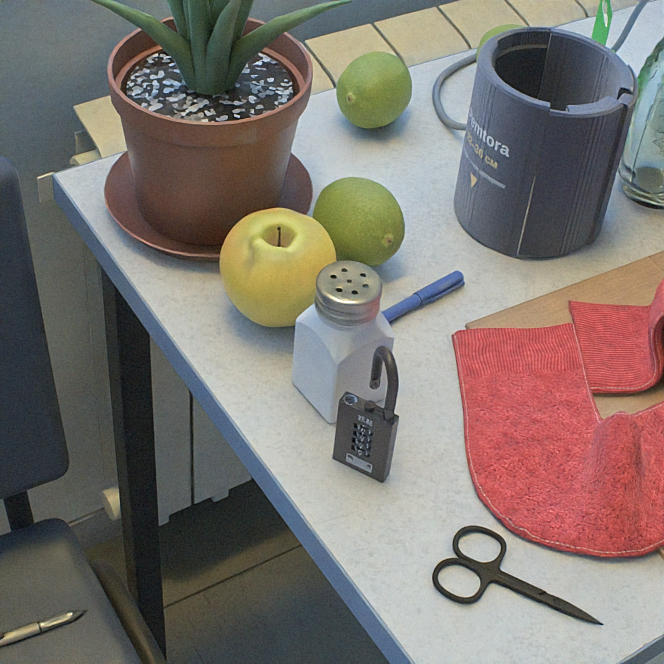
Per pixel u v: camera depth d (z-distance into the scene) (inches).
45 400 36.93
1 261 33.74
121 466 46.05
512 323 33.85
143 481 46.37
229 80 33.30
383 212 33.64
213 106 33.07
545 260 36.09
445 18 52.26
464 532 28.83
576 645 26.90
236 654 58.72
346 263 29.71
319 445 30.57
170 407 51.61
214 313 33.59
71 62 43.33
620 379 32.13
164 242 35.33
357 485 29.76
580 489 29.37
